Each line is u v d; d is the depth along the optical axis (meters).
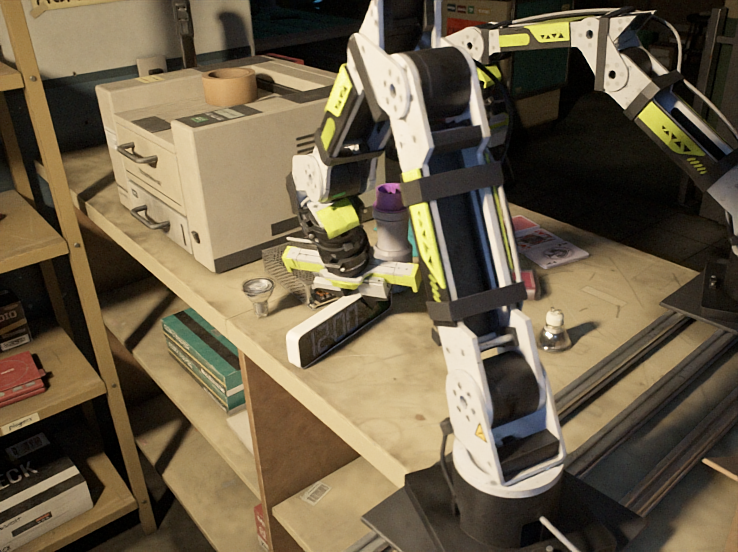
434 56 0.553
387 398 0.847
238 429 1.395
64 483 1.717
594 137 4.626
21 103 1.666
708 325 0.958
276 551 1.278
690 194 3.615
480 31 1.090
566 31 0.981
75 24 1.678
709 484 0.705
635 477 0.718
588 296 1.039
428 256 0.577
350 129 0.750
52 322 1.849
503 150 0.600
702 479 0.712
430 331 0.973
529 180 3.988
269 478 1.198
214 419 1.443
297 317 1.020
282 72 1.344
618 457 0.744
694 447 0.723
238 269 1.161
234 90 1.280
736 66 3.105
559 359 0.903
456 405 0.597
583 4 6.597
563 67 4.573
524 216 1.303
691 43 6.122
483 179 0.577
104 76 1.761
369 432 0.794
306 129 1.152
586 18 0.954
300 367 0.897
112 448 2.146
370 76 0.593
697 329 0.951
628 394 0.835
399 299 1.053
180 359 1.599
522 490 0.563
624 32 0.940
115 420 1.660
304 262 0.935
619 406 0.817
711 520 0.665
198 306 1.095
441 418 0.810
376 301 0.981
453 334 0.581
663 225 3.391
